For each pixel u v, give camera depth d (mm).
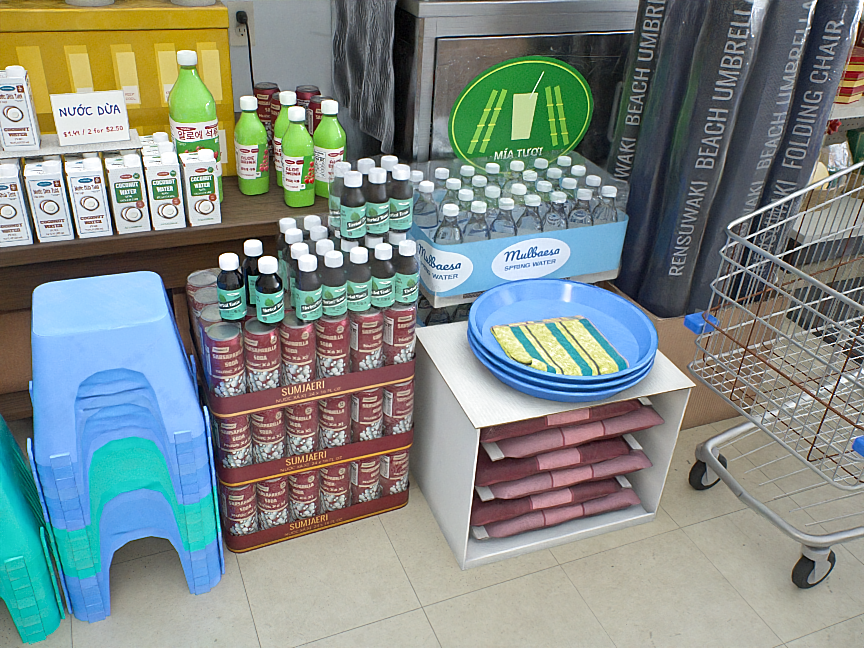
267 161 1771
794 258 2810
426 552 1658
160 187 1576
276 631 1478
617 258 1823
